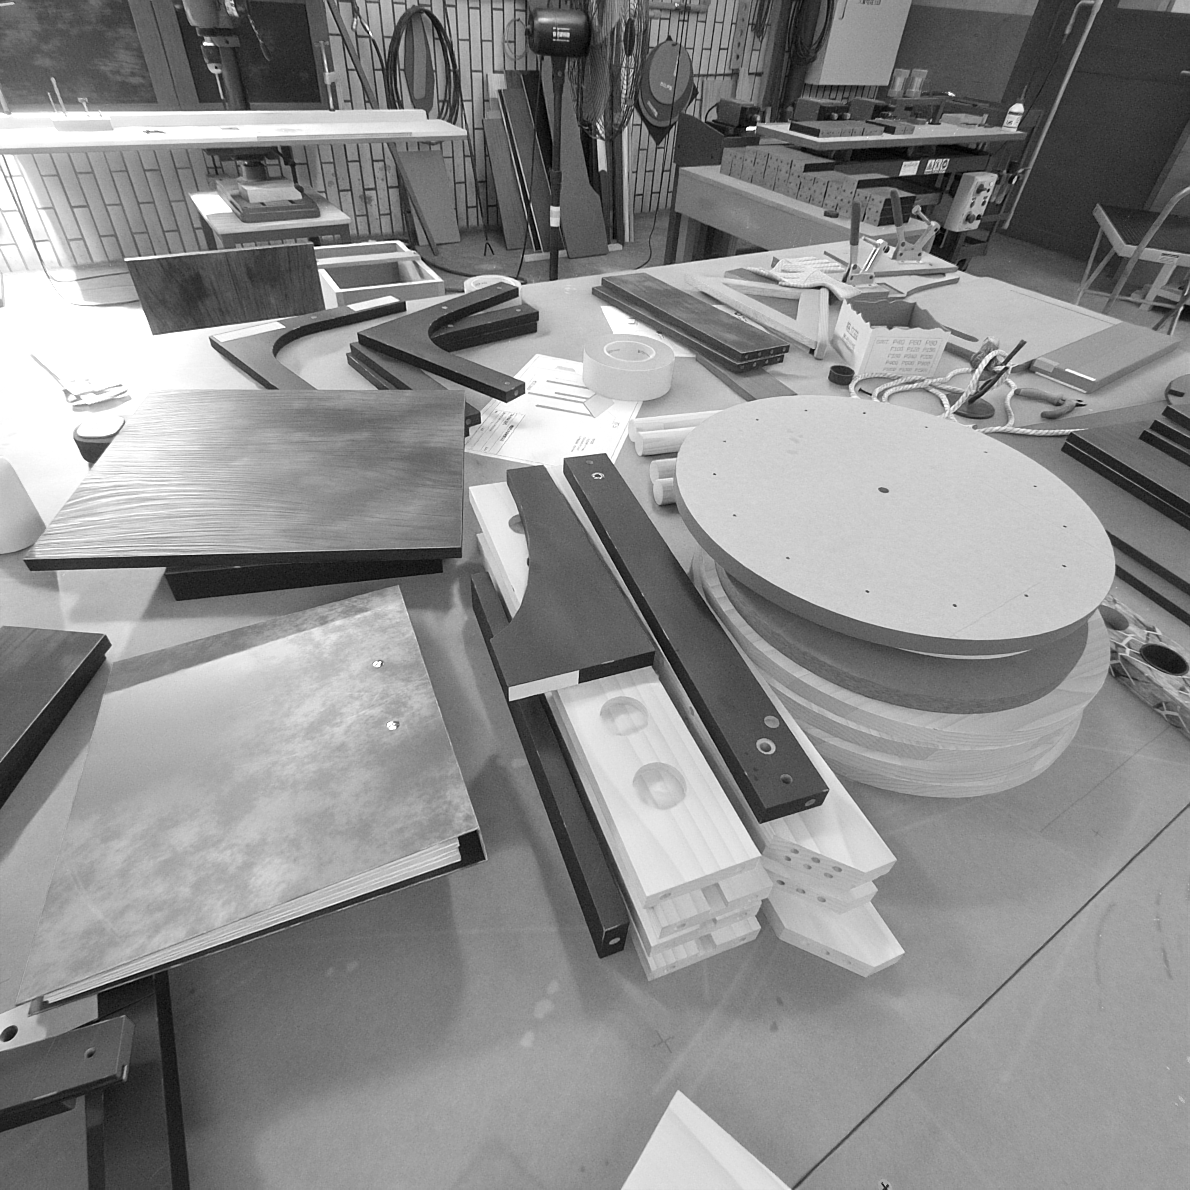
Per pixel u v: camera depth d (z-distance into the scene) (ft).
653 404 3.526
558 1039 1.403
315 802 1.501
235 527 2.293
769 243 8.359
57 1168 1.207
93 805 1.544
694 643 1.845
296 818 1.469
